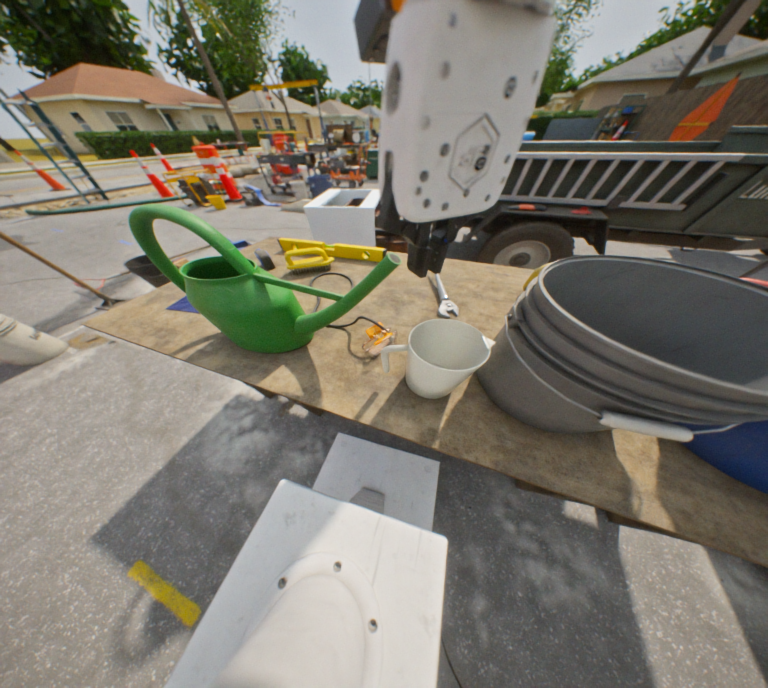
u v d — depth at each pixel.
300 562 0.208
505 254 1.679
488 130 0.126
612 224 1.441
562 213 1.320
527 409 0.298
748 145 1.565
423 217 0.155
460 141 0.124
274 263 0.748
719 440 0.271
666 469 0.285
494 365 0.327
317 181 4.405
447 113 0.111
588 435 0.318
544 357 0.229
